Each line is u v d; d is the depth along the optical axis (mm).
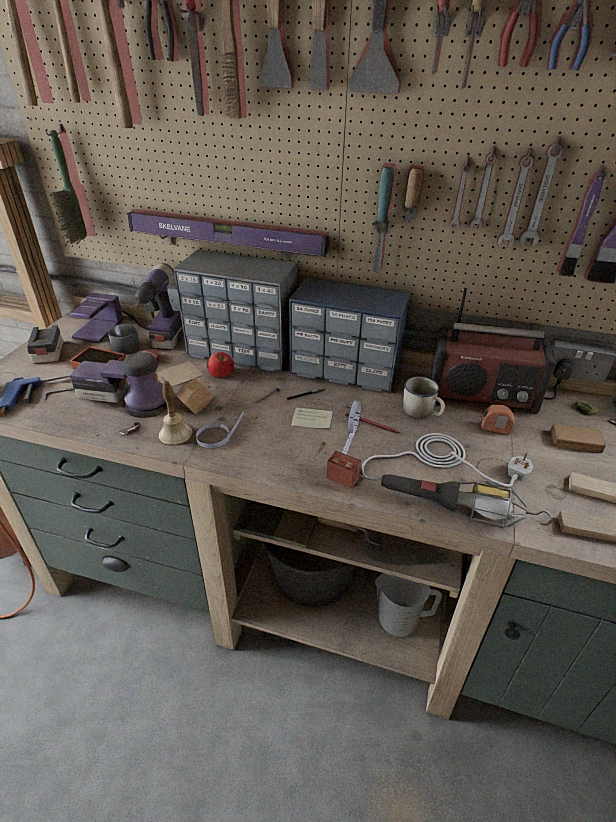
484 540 1057
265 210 1401
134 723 1595
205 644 1786
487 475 1188
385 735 1574
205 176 1395
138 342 1599
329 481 1167
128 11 1219
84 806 1437
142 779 1484
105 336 1650
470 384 1349
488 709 1637
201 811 1428
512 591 1172
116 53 1235
